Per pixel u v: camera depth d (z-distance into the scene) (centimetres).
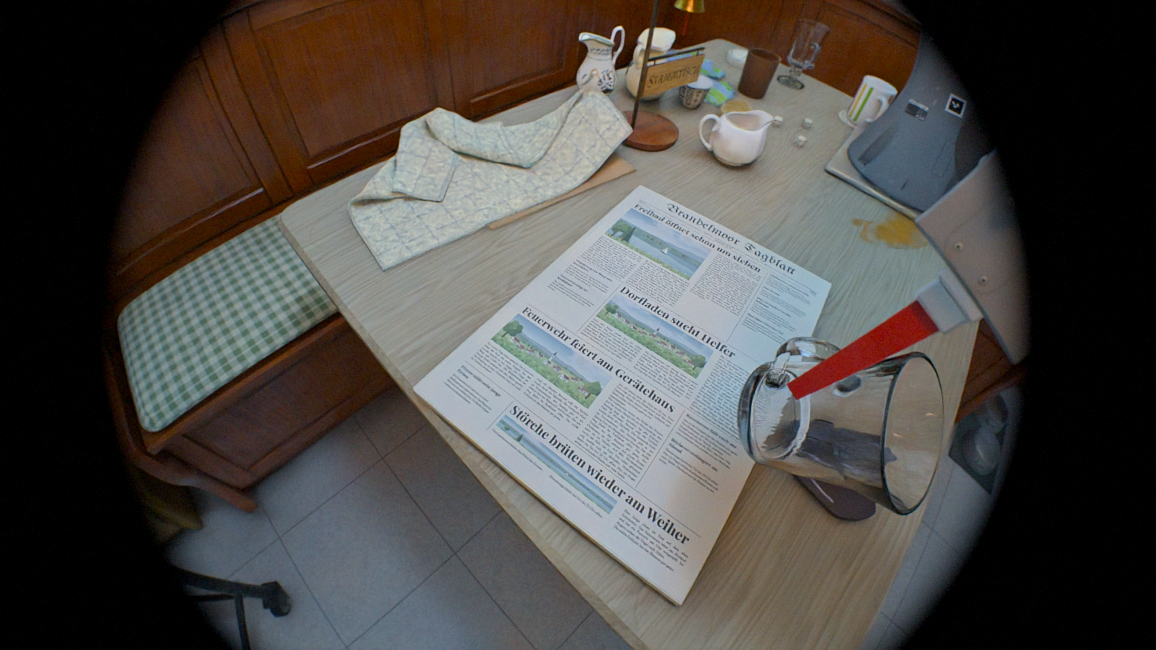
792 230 59.1
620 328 44.9
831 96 92.2
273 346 73.5
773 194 64.1
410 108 111.2
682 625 29.9
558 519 34.2
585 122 59.4
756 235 57.7
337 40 85.6
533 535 33.8
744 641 29.3
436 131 62.6
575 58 143.0
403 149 59.0
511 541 99.5
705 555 32.1
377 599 89.1
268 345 72.9
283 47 78.1
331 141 100.6
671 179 64.1
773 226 59.2
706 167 67.0
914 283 54.8
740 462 36.9
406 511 101.7
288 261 83.7
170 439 64.2
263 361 73.8
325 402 99.4
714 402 40.4
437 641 85.3
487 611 90.0
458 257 51.1
